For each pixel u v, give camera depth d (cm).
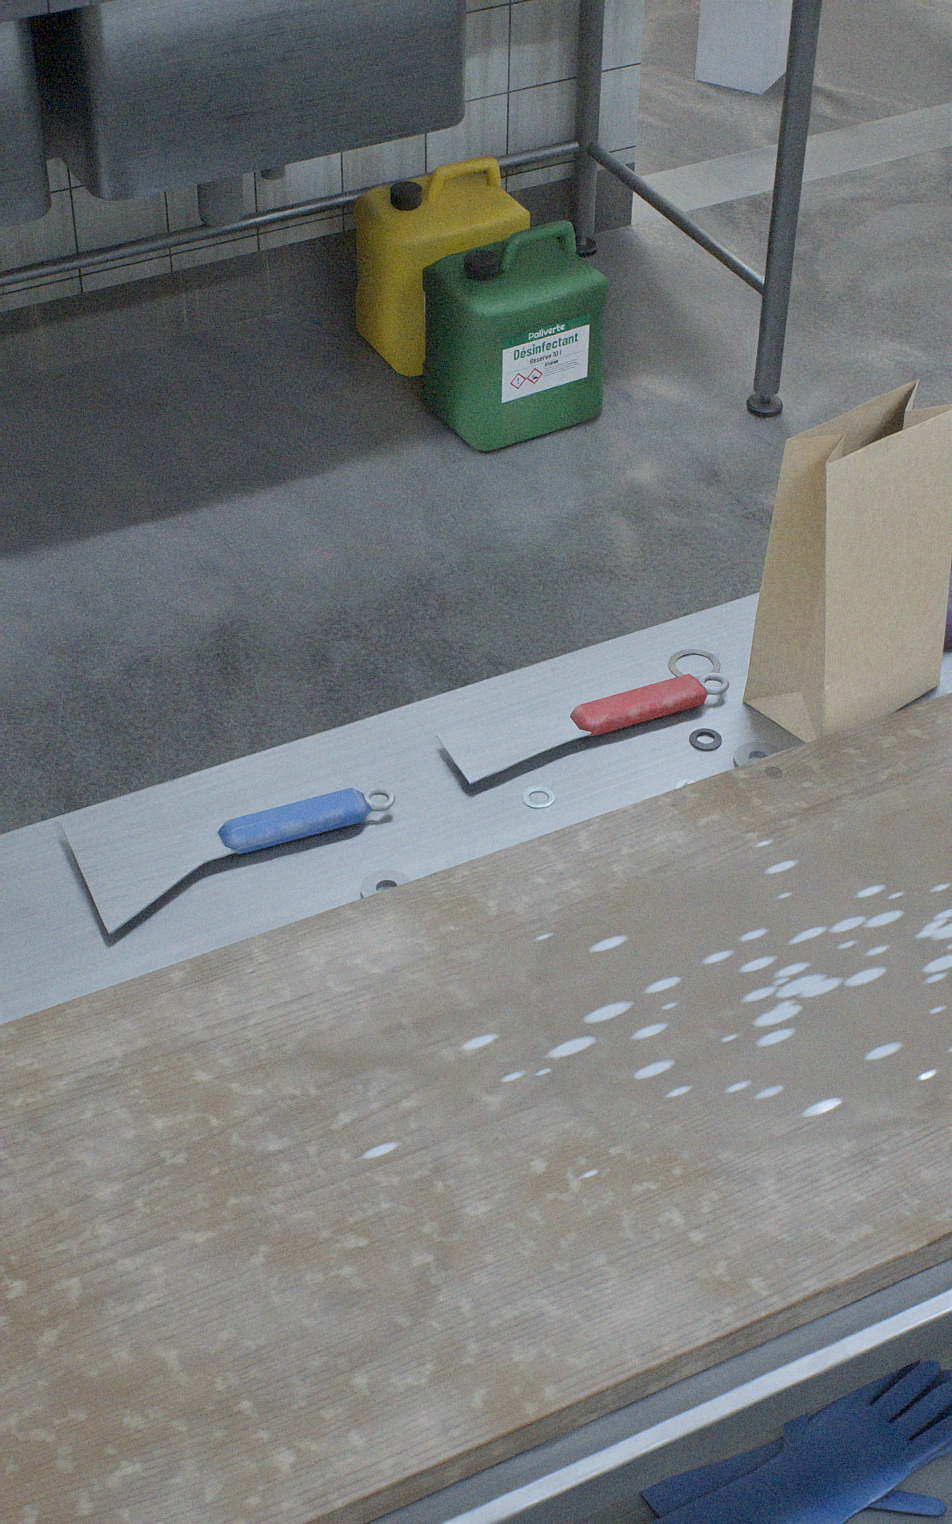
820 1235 136.4
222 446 358.8
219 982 151.2
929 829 162.9
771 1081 145.2
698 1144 141.4
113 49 281.2
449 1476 126.1
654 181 426.1
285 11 288.8
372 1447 125.5
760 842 161.9
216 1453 125.1
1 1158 140.1
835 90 455.5
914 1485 196.2
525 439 359.7
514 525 343.8
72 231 362.5
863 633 169.5
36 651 320.1
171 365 376.4
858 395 371.8
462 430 358.1
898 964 153.0
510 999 150.4
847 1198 138.5
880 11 484.0
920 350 382.4
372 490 350.3
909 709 172.9
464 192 367.2
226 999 150.1
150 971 155.8
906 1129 142.6
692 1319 131.9
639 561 337.4
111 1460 124.7
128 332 378.1
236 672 317.1
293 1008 149.6
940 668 178.3
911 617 172.3
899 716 172.3
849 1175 139.8
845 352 381.7
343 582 332.8
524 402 354.7
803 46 327.3
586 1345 130.5
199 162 295.7
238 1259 134.7
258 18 287.7
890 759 168.6
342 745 173.5
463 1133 142.0
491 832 166.5
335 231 385.2
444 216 361.2
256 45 289.7
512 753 171.3
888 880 159.0
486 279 346.3
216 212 328.8
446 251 361.3
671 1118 143.0
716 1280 134.0
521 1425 126.7
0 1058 146.1
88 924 159.1
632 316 389.6
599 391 361.5
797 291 396.5
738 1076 145.5
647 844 161.6
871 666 172.0
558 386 356.7
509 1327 131.4
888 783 166.7
